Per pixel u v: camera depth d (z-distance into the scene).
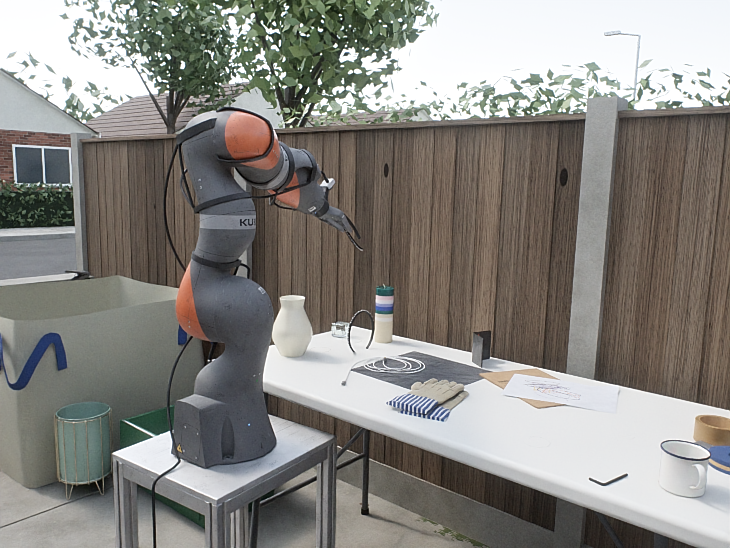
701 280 1.749
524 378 1.864
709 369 1.761
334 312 2.697
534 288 2.081
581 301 1.950
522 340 2.130
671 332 1.816
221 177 1.500
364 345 2.212
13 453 2.652
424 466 2.465
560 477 1.250
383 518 2.465
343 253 2.631
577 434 1.466
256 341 1.517
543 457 1.338
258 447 1.551
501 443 1.405
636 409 1.640
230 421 1.523
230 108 1.492
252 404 1.555
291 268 2.849
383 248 2.485
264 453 1.562
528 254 2.084
